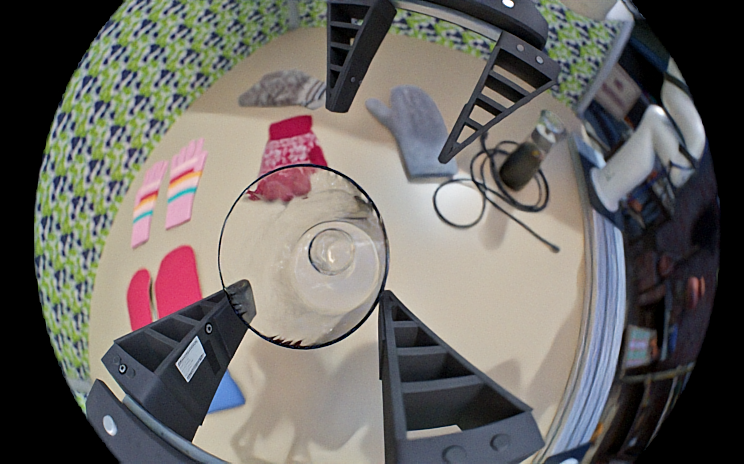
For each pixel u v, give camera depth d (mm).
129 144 300
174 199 337
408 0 80
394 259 329
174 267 267
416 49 602
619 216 350
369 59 116
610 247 319
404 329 76
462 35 577
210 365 59
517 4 51
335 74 114
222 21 363
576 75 460
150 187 345
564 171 436
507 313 305
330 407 245
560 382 254
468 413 52
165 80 320
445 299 311
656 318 904
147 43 168
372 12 83
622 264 306
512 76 610
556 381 256
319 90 444
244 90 479
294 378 257
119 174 297
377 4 81
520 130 471
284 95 437
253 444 201
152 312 248
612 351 232
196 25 285
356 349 280
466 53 639
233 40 468
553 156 451
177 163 380
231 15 375
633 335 634
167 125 418
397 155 400
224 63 504
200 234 322
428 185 379
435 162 376
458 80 532
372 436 230
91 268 224
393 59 554
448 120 450
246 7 399
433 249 338
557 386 252
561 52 422
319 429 229
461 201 372
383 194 367
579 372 237
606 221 344
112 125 208
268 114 434
